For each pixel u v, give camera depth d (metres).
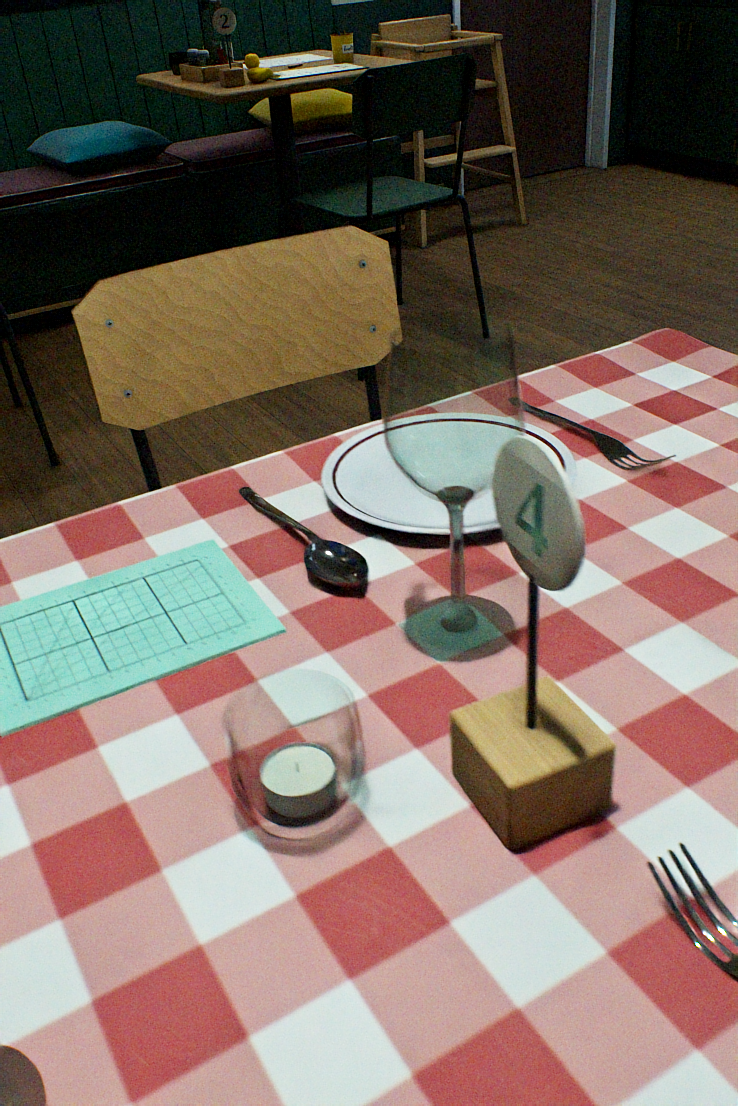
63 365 3.174
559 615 0.634
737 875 0.458
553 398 0.911
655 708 0.556
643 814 0.492
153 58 3.673
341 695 0.583
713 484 0.760
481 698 0.572
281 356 1.241
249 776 0.532
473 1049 0.397
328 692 0.586
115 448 2.632
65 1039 0.412
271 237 3.729
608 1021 0.403
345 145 3.698
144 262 3.526
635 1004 0.408
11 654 0.634
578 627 0.622
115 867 0.487
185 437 2.660
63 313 3.509
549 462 0.396
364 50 4.094
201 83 2.976
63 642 0.641
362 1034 0.405
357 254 1.238
